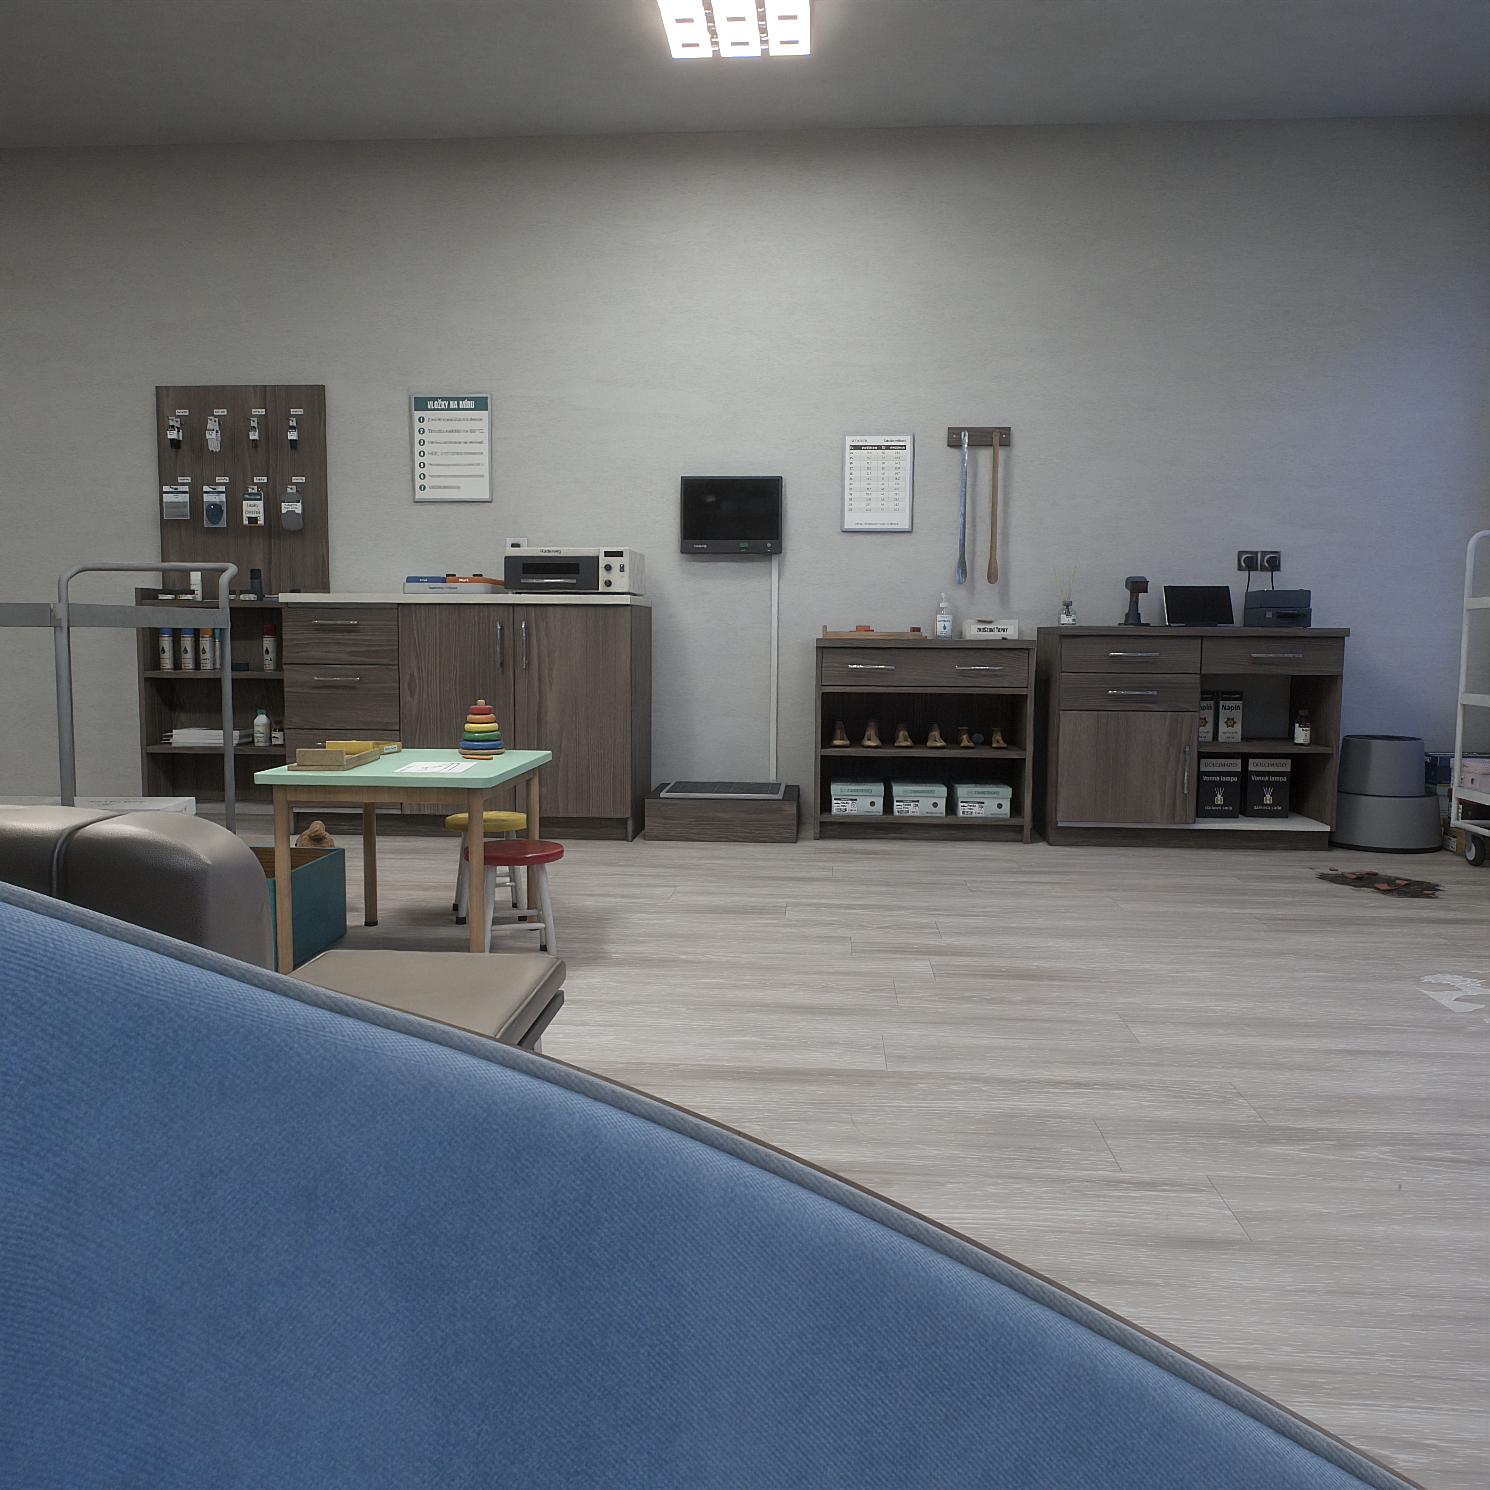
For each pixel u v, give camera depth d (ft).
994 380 15.634
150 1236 0.702
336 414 16.301
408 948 9.772
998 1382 0.823
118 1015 0.710
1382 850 14.417
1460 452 15.293
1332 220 15.165
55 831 1.434
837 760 16.173
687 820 14.861
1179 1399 0.840
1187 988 8.816
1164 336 15.433
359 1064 0.776
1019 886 12.358
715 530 15.854
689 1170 0.828
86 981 0.703
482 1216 0.787
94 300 16.408
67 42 13.366
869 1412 0.815
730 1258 0.817
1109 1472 0.819
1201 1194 5.560
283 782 8.595
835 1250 0.829
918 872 13.049
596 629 14.553
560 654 14.611
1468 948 10.012
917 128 15.433
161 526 16.533
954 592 15.906
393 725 14.840
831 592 16.024
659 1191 0.815
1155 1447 0.822
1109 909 11.347
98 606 8.947
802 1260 0.823
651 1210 0.813
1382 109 14.820
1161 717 14.328
